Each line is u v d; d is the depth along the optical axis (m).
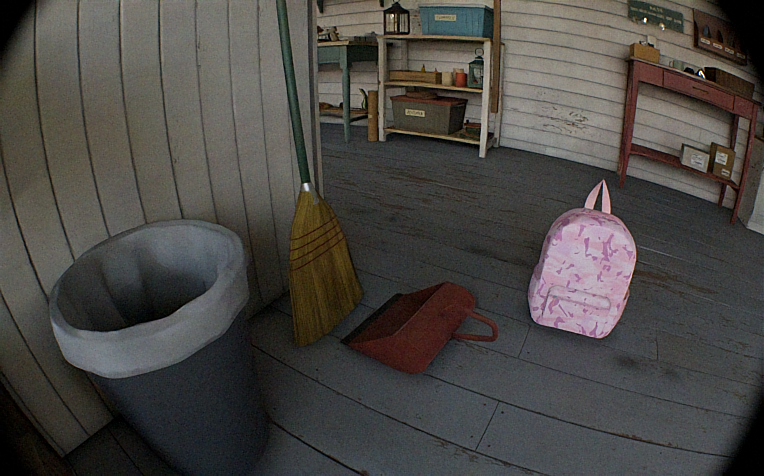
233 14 0.683
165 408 0.413
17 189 0.395
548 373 0.800
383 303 1.068
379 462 0.625
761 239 1.388
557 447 0.615
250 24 0.733
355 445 0.660
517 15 2.213
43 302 0.474
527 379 0.791
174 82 0.626
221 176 0.807
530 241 1.385
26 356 0.439
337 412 0.734
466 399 0.756
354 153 2.477
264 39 0.784
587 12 1.920
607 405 0.684
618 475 0.518
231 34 0.701
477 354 0.877
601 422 0.647
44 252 0.467
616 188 1.987
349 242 1.387
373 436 0.680
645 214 1.644
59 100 0.425
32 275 0.448
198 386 0.432
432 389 0.787
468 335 0.839
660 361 0.773
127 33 0.494
